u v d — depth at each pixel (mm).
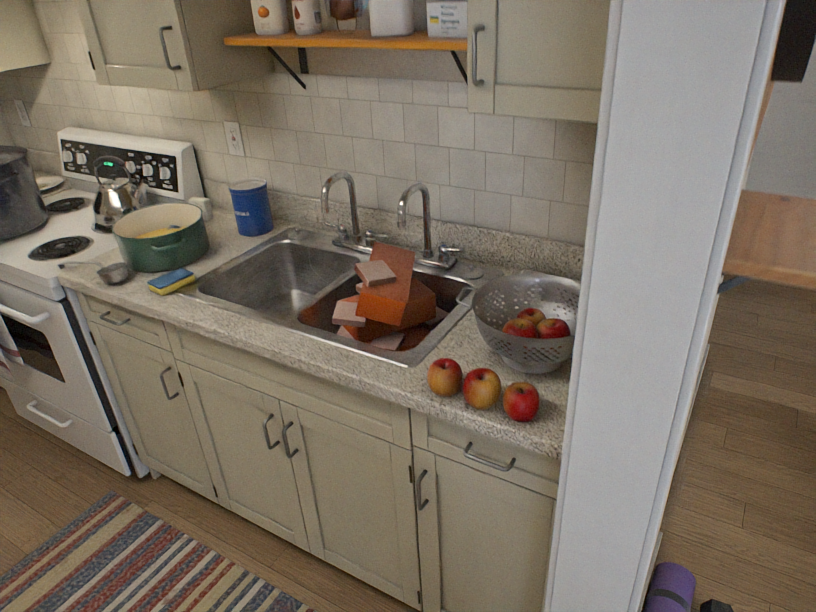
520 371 1259
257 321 1489
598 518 889
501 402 1175
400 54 1568
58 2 2163
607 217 668
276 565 1930
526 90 1118
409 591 1640
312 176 1915
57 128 2543
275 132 1910
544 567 1308
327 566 1918
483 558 1408
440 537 1458
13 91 2589
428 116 1601
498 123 1508
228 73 1654
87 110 2373
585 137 1412
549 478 1174
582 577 969
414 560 1553
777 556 1862
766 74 538
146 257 1728
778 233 741
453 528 1414
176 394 1795
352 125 1743
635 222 655
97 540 2041
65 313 1852
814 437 2299
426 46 1307
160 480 2278
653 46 567
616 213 661
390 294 1417
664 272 664
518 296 1494
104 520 2116
